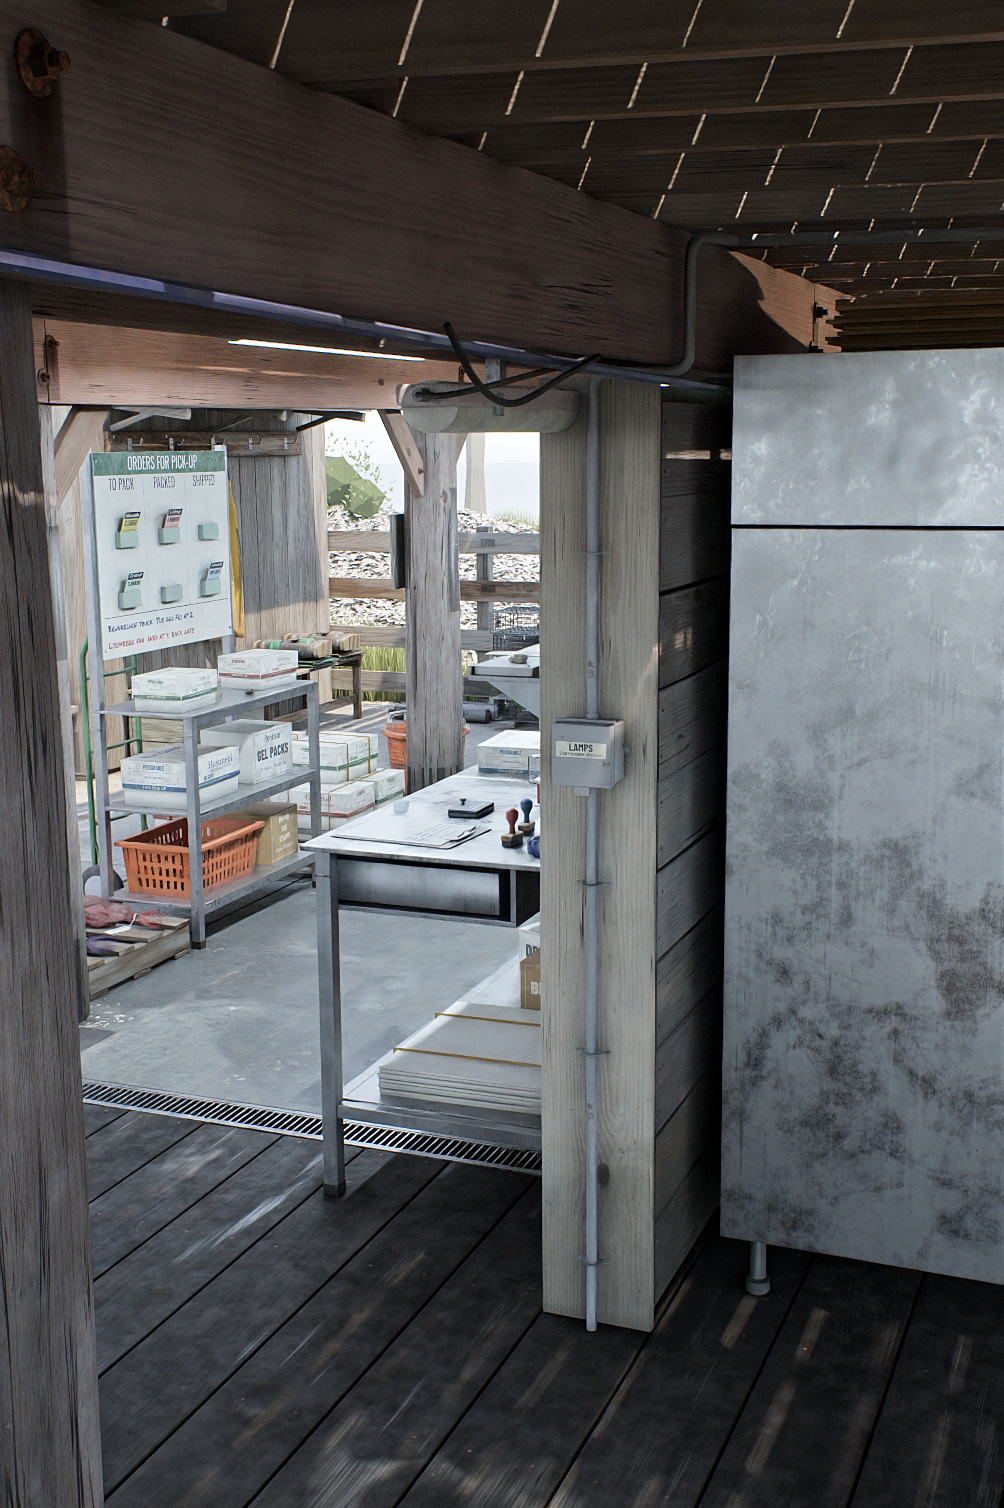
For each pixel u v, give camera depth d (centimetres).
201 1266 387.2
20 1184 156.1
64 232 147.9
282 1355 349.5
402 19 174.0
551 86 199.2
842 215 292.6
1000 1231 345.0
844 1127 353.6
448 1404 331.2
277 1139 457.2
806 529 335.5
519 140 229.0
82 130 149.5
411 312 212.4
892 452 326.9
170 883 637.3
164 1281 380.6
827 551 334.7
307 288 187.8
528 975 478.0
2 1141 154.6
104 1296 374.4
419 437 791.5
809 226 334.2
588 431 324.4
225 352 603.4
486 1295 372.7
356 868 412.4
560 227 258.3
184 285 158.9
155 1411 330.2
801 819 345.8
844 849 343.5
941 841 336.0
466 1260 388.5
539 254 251.1
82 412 551.3
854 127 212.9
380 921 661.6
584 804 341.2
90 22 149.7
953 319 337.8
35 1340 160.2
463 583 1148.7
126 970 587.7
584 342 271.3
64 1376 163.5
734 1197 365.5
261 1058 516.3
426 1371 342.9
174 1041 531.8
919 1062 345.3
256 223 177.1
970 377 319.4
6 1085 153.9
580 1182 356.1
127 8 151.7
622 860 340.2
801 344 414.7
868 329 342.4
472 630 1152.1
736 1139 363.0
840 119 213.3
